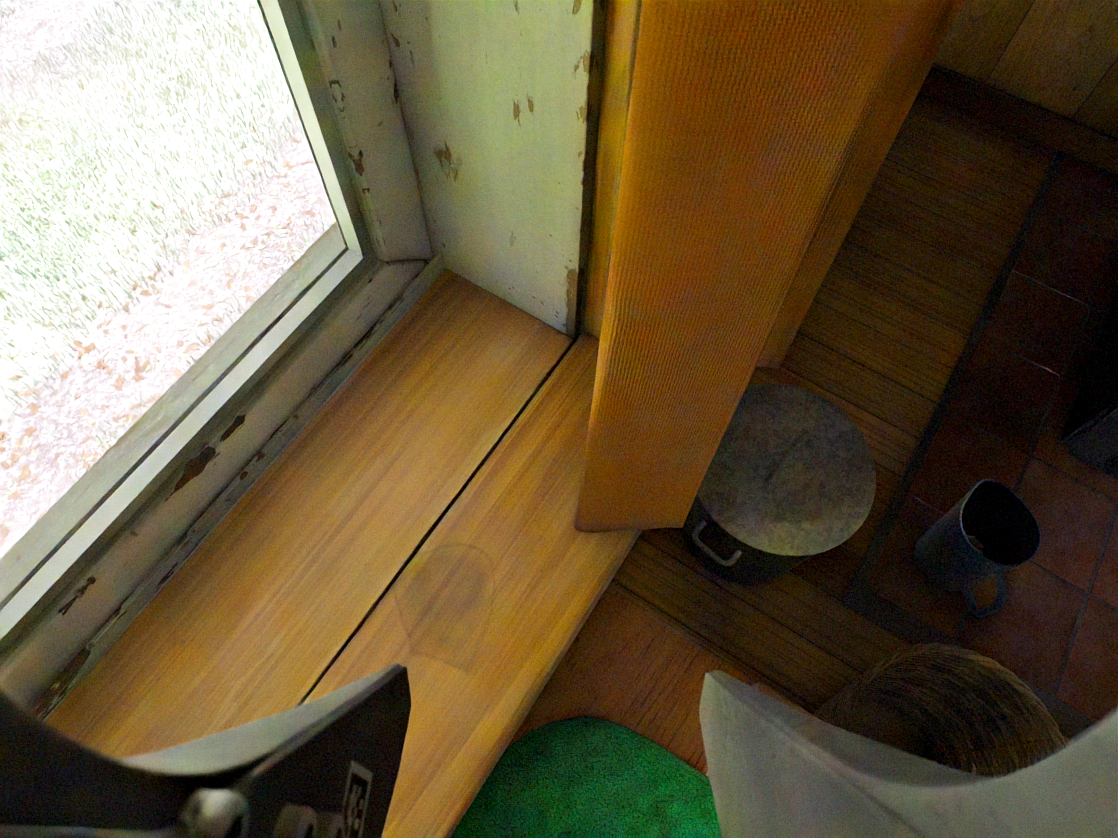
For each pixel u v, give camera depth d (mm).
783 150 171
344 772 105
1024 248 1508
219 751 82
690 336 236
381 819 126
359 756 112
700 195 180
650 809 405
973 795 57
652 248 195
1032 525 1088
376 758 121
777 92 156
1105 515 1261
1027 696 891
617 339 234
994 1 1495
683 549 1239
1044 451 1312
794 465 1018
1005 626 1178
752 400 1070
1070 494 1277
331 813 96
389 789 131
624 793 408
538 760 415
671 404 277
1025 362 1391
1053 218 1543
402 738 139
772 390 1083
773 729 101
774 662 1162
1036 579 1212
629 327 228
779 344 427
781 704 112
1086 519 1257
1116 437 1206
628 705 436
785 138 167
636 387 261
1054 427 1332
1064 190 1577
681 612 1194
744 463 1022
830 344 1416
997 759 973
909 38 256
